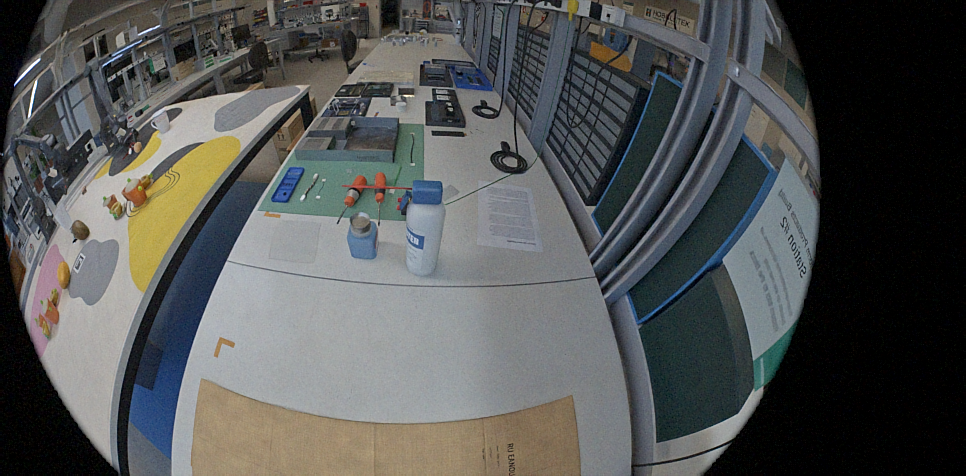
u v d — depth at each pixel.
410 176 0.752
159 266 0.369
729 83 0.126
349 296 0.469
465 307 0.456
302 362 0.357
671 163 0.290
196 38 2.523
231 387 0.287
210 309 0.399
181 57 2.519
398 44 2.432
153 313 0.324
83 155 0.782
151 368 0.517
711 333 0.153
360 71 1.602
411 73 1.498
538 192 0.713
